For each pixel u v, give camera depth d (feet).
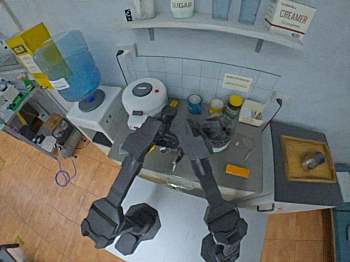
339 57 1.247
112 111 2.763
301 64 1.602
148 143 1.142
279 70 1.835
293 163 2.023
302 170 1.933
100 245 0.866
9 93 3.373
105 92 2.824
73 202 4.349
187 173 2.150
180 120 2.705
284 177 1.943
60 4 1.586
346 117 1.918
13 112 3.222
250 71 2.007
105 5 1.607
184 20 1.303
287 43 1.082
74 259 3.221
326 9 0.925
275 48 1.588
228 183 2.017
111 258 3.354
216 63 2.085
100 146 3.613
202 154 1.155
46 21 1.870
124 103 1.860
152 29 1.856
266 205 2.268
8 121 3.056
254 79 2.101
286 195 1.782
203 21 1.270
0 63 2.480
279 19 1.014
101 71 2.875
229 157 2.246
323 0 0.874
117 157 2.349
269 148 2.421
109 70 2.804
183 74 2.449
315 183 1.798
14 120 5.301
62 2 1.557
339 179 2.745
